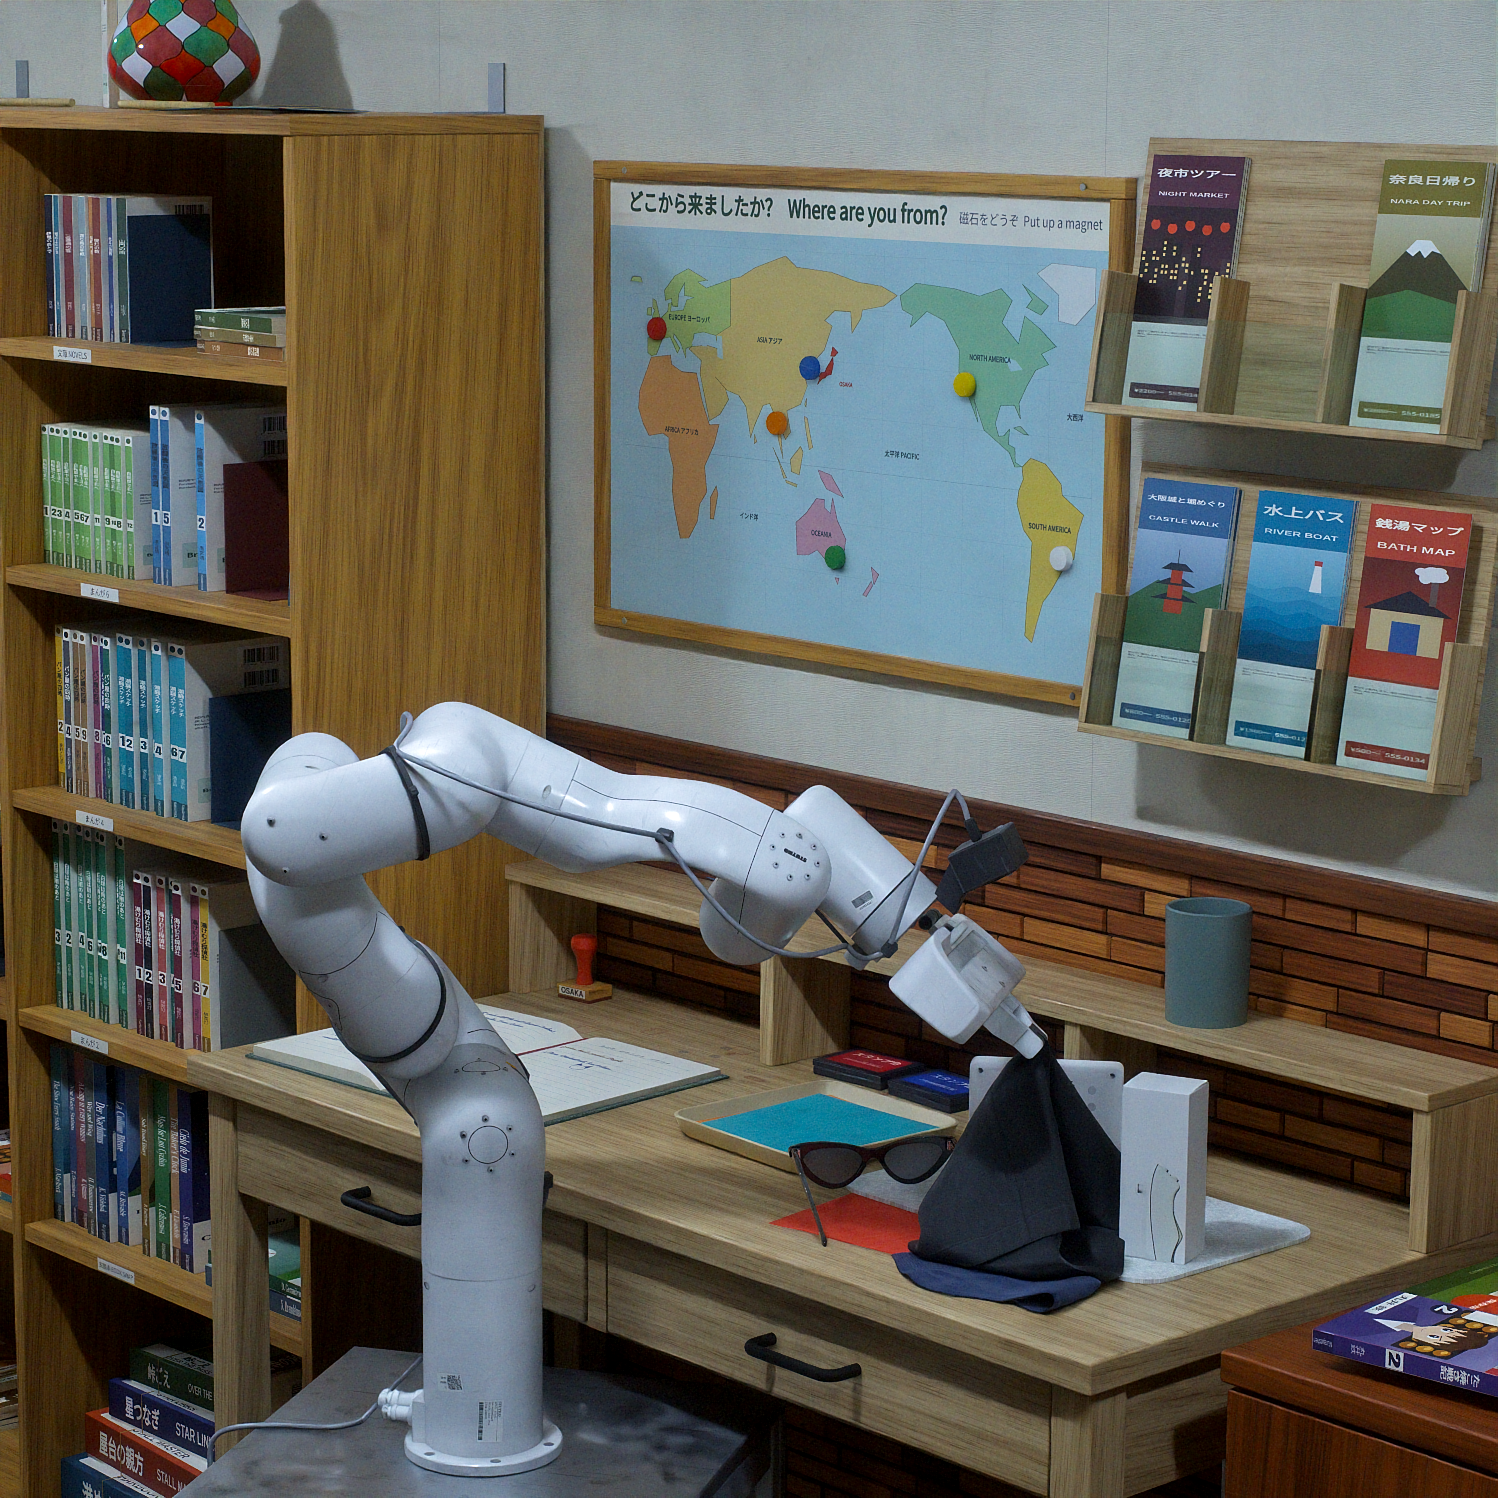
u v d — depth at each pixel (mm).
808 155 3513
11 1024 4118
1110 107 3233
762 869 2857
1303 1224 3054
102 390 4080
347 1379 3210
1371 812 3111
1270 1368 2690
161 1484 4085
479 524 3766
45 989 4132
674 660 3733
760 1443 3127
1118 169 3235
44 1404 4203
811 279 3517
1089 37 3242
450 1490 2962
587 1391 3185
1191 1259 2946
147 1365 4142
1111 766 3319
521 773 2878
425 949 3001
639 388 3713
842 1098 3388
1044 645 3350
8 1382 4541
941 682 3440
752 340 3585
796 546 3573
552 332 3815
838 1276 2916
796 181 3505
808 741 3603
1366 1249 2990
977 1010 2867
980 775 3439
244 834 2835
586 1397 3170
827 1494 3696
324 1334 3770
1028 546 3351
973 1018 2868
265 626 3687
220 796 3896
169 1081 3992
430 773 2810
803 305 3529
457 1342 2989
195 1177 3969
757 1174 3183
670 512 3700
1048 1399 2784
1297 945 3176
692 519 3677
